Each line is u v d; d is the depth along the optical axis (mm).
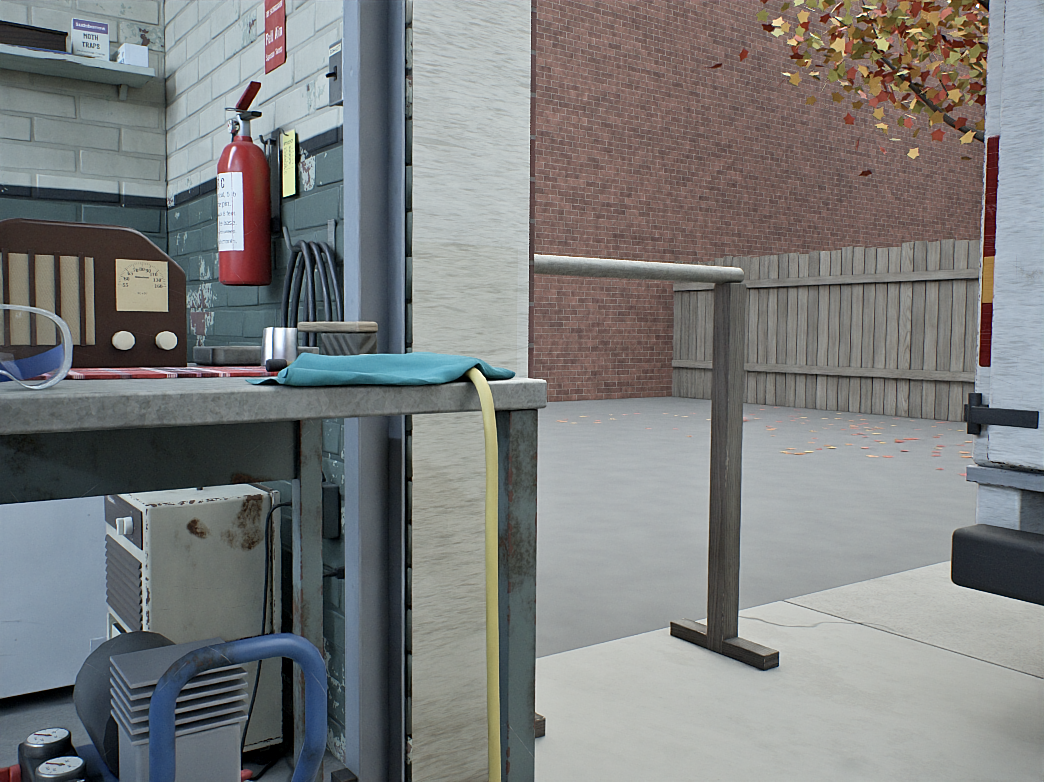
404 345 1573
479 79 1628
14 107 2536
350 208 1533
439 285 1605
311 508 1449
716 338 2474
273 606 1814
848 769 1841
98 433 1280
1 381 837
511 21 1659
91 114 2646
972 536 2020
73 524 2113
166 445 1332
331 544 1856
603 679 2308
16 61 2443
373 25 1562
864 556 3626
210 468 1369
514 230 1687
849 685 2282
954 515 4465
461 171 1618
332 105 1673
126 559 1785
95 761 1158
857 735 1998
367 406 862
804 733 2006
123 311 1108
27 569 2065
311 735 883
